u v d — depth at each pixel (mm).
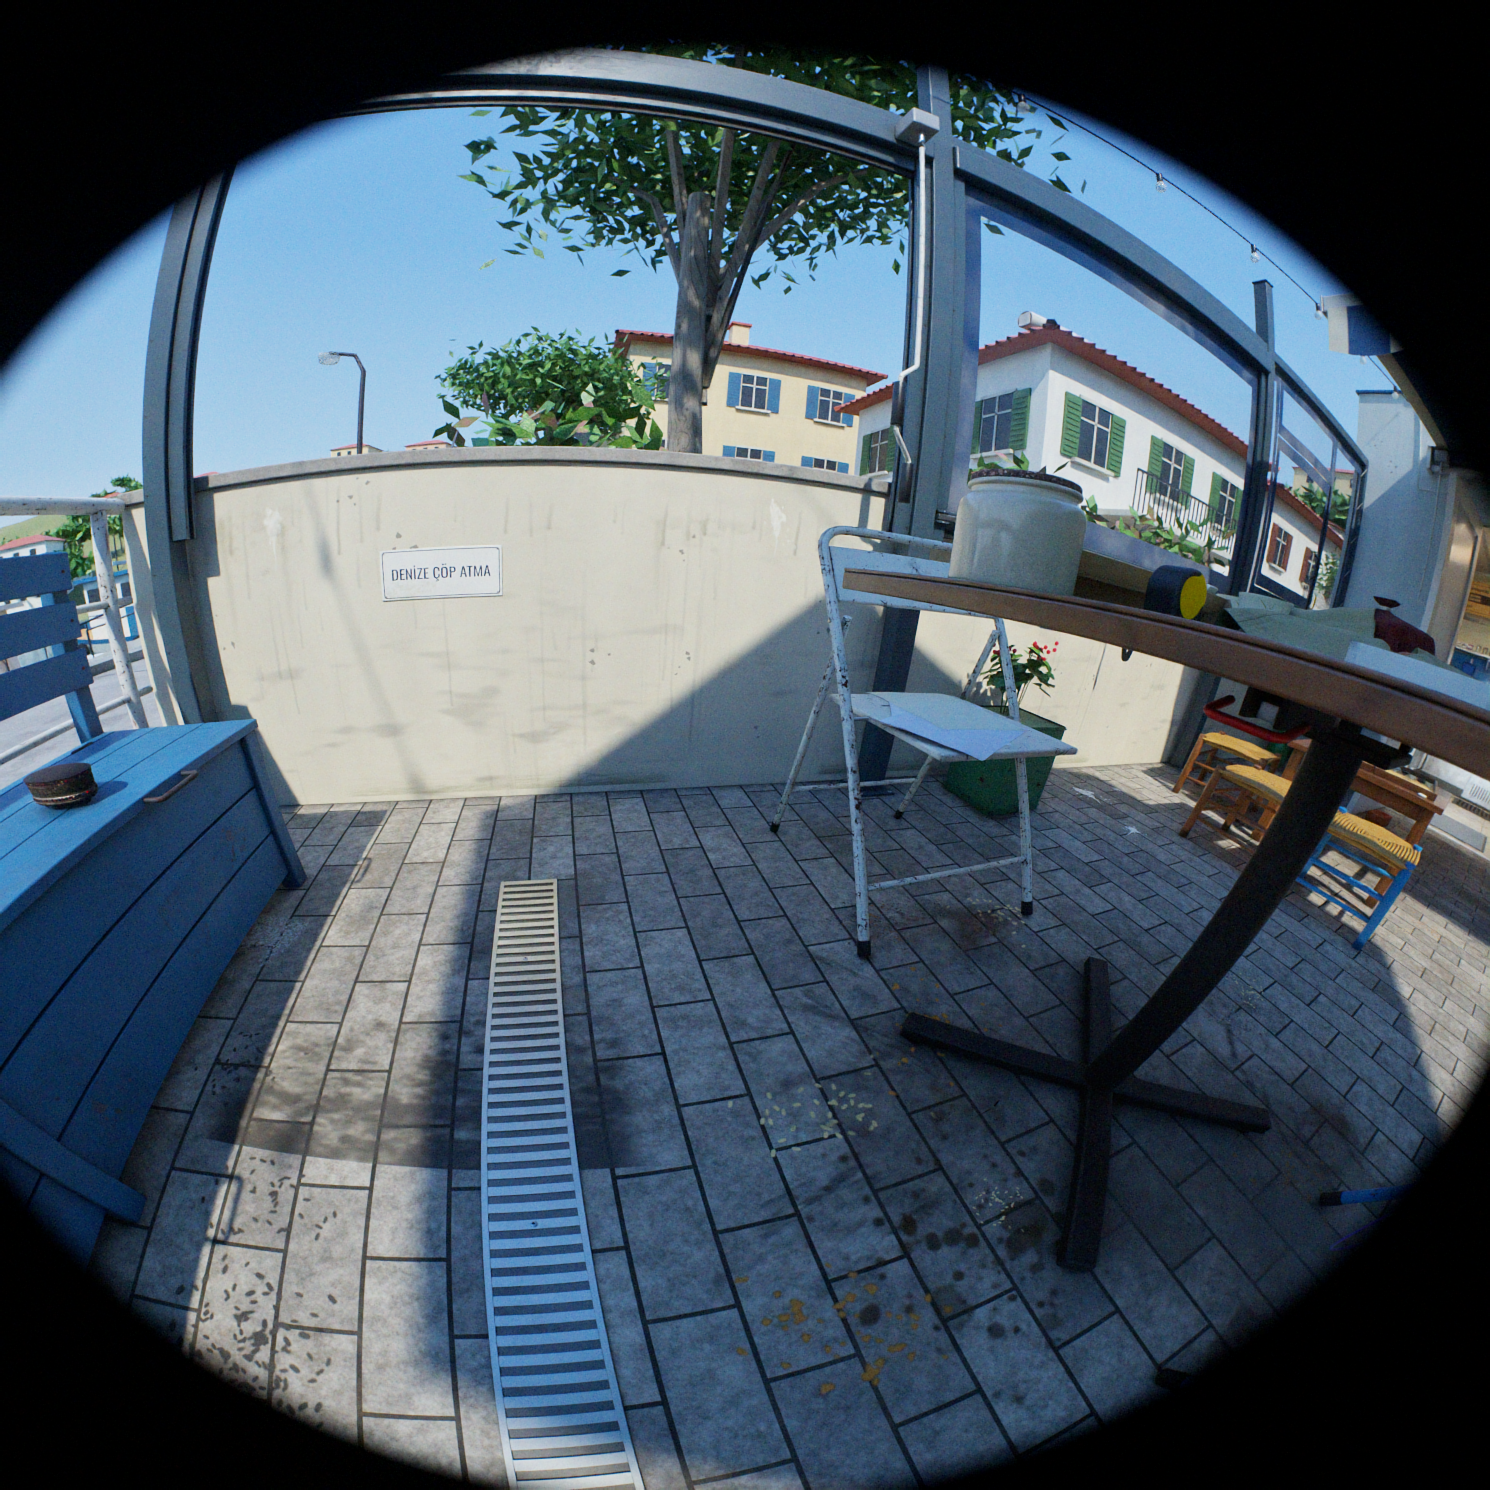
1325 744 300
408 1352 256
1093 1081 581
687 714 1475
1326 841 1073
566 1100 609
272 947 790
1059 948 939
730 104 543
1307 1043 593
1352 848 1348
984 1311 325
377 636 1162
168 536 802
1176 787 1790
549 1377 261
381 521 1032
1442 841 1407
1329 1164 358
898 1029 760
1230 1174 411
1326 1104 459
